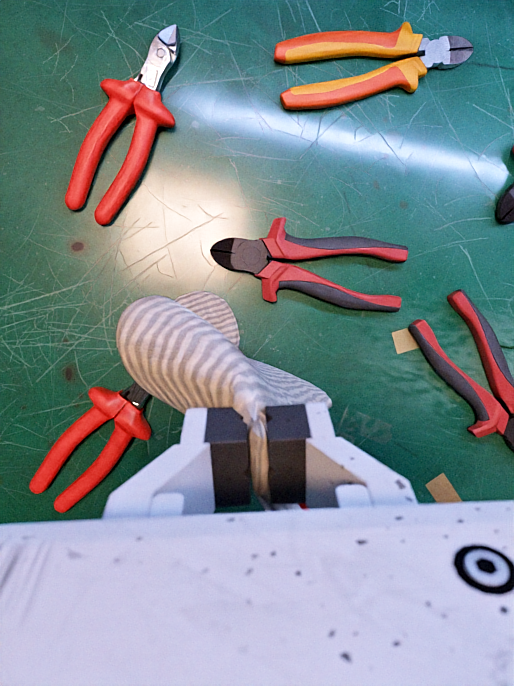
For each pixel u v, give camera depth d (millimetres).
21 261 434
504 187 455
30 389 442
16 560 76
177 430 453
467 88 446
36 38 422
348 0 434
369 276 453
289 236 431
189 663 62
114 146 432
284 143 440
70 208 424
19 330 438
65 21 422
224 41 431
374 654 62
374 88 429
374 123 443
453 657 62
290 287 437
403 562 74
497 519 81
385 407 463
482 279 460
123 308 442
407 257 454
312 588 71
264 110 437
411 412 465
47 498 450
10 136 426
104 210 421
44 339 440
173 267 442
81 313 440
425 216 452
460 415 468
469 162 451
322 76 438
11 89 423
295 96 425
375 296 439
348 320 455
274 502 124
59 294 438
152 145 433
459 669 61
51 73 424
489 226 456
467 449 471
